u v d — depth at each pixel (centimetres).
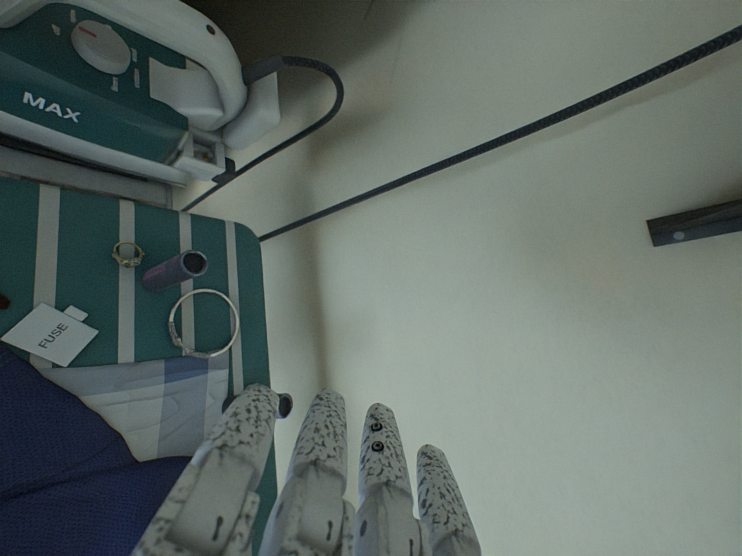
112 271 24.6
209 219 32.0
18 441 19.1
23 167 23.2
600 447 25.8
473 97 34.1
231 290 32.2
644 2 26.1
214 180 32.2
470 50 34.7
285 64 25.2
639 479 24.3
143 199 29.0
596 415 26.1
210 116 27.3
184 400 26.7
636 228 25.4
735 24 23.0
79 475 20.8
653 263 24.6
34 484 19.3
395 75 40.4
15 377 19.5
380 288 39.6
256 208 56.7
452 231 34.5
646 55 25.8
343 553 5.7
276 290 51.8
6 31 19.0
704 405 22.6
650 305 24.6
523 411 29.2
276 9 57.0
